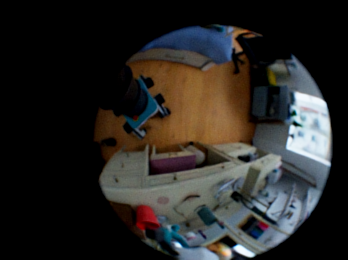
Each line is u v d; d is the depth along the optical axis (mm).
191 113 1033
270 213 576
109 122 474
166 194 302
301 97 1000
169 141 973
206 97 1078
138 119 432
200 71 908
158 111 809
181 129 1020
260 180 680
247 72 1356
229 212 516
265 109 1325
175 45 348
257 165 717
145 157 515
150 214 217
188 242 328
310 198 446
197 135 1164
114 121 520
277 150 1509
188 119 1035
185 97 930
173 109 898
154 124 823
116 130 561
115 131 555
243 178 589
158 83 702
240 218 580
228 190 554
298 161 1126
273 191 910
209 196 458
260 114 1401
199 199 419
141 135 574
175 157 636
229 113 1371
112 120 498
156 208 284
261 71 1158
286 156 1345
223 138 1440
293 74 877
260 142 1833
